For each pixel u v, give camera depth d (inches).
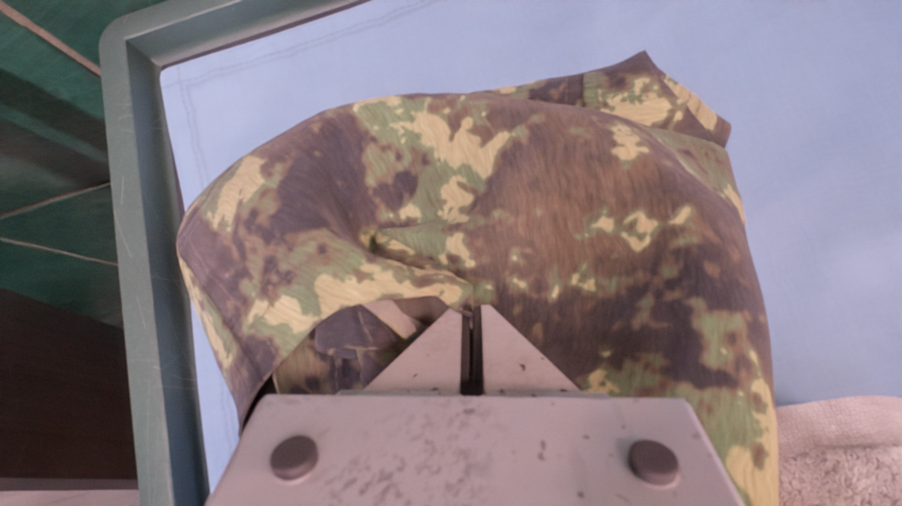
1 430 7.42
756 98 6.84
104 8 8.46
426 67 7.64
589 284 5.32
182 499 6.35
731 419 3.92
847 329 6.07
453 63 7.59
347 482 2.41
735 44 7.04
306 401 2.90
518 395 3.73
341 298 4.97
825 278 6.22
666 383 4.18
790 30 6.98
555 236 5.45
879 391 5.88
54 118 10.71
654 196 5.08
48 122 10.78
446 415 2.78
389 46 7.81
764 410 4.04
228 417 6.88
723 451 3.80
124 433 9.49
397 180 6.25
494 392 3.76
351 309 5.20
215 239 5.68
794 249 6.35
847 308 6.12
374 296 4.89
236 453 2.58
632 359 4.52
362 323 5.12
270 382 6.43
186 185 7.77
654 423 2.70
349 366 5.69
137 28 7.86
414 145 6.12
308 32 8.08
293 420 2.77
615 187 5.26
